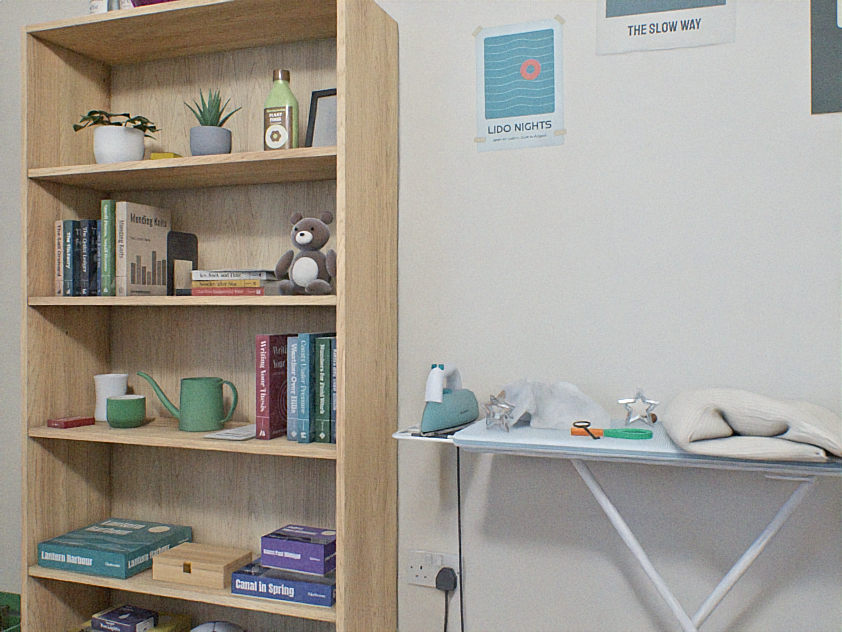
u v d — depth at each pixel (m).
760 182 1.672
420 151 1.938
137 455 2.205
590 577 1.801
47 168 1.937
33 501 1.981
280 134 1.864
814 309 1.638
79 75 2.119
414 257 1.945
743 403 1.323
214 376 2.115
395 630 1.936
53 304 1.934
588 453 1.432
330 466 1.997
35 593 1.988
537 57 1.835
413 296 1.946
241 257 2.084
